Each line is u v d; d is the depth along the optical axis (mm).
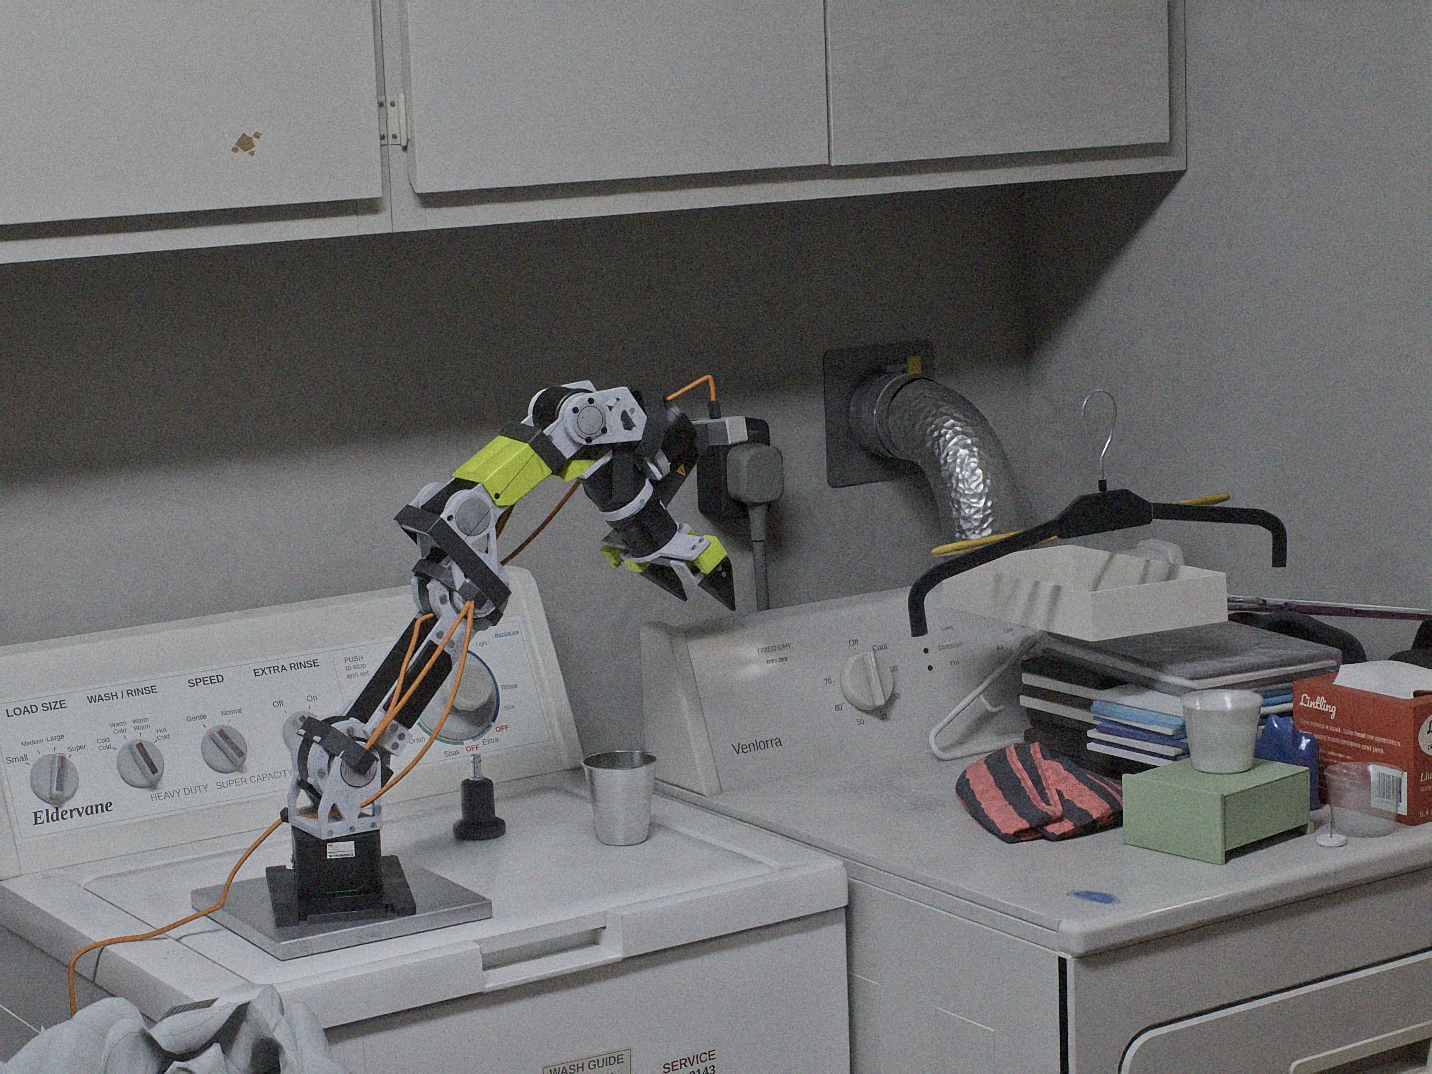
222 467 3319
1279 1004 2890
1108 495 3061
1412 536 3404
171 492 3289
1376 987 2962
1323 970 2922
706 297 3643
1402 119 3338
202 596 3324
